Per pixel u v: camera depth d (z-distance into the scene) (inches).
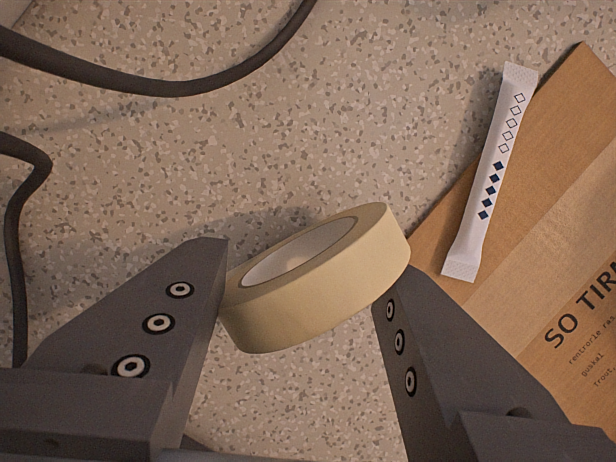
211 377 8.35
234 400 8.47
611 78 7.93
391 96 7.77
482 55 7.80
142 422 2.68
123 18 7.16
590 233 8.40
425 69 7.75
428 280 5.52
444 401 3.61
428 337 4.39
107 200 7.62
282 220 7.97
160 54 7.30
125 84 4.45
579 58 7.81
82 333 3.64
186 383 3.71
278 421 8.63
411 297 5.05
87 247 7.72
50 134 7.35
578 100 7.94
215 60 7.40
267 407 8.56
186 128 7.54
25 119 7.28
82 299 7.87
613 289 8.65
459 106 7.92
